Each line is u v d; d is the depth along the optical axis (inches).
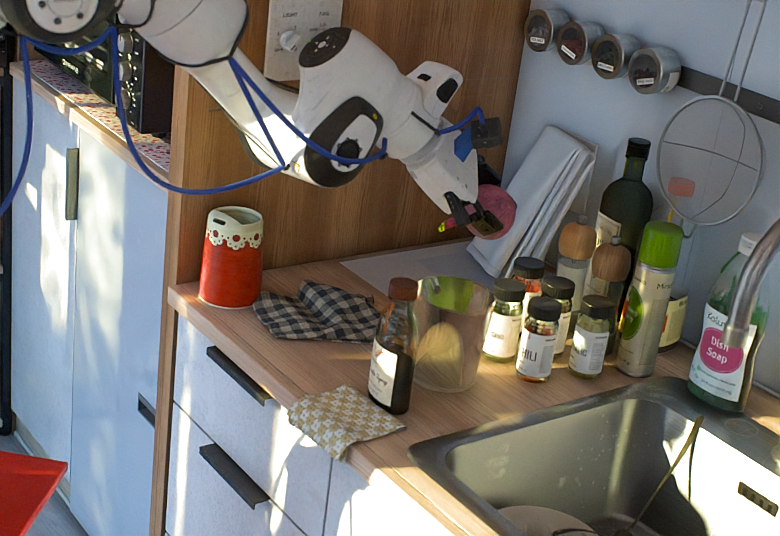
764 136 65.24
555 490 63.57
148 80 89.36
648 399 64.62
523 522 61.28
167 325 72.39
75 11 47.21
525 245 75.09
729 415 64.00
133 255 93.00
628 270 67.13
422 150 62.38
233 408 67.19
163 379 73.82
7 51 107.10
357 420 59.09
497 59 78.08
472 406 61.93
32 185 107.77
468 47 76.37
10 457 61.81
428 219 79.90
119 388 98.50
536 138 79.12
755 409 65.11
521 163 80.57
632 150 69.37
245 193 71.11
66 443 109.61
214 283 68.22
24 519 57.43
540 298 64.44
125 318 95.73
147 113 90.31
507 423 60.63
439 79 61.32
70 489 110.36
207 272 68.36
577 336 65.33
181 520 74.47
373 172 75.86
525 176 76.69
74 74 98.37
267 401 64.08
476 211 64.52
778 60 63.93
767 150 65.21
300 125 58.02
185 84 66.59
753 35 64.95
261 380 63.14
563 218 78.14
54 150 102.67
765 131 65.15
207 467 70.69
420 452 57.31
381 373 59.83
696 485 63.12
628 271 67.18
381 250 78.63
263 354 64.32
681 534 64.21
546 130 76.98
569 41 73.37
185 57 53.22
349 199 75.59
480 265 78.24
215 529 70.94
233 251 67.42
